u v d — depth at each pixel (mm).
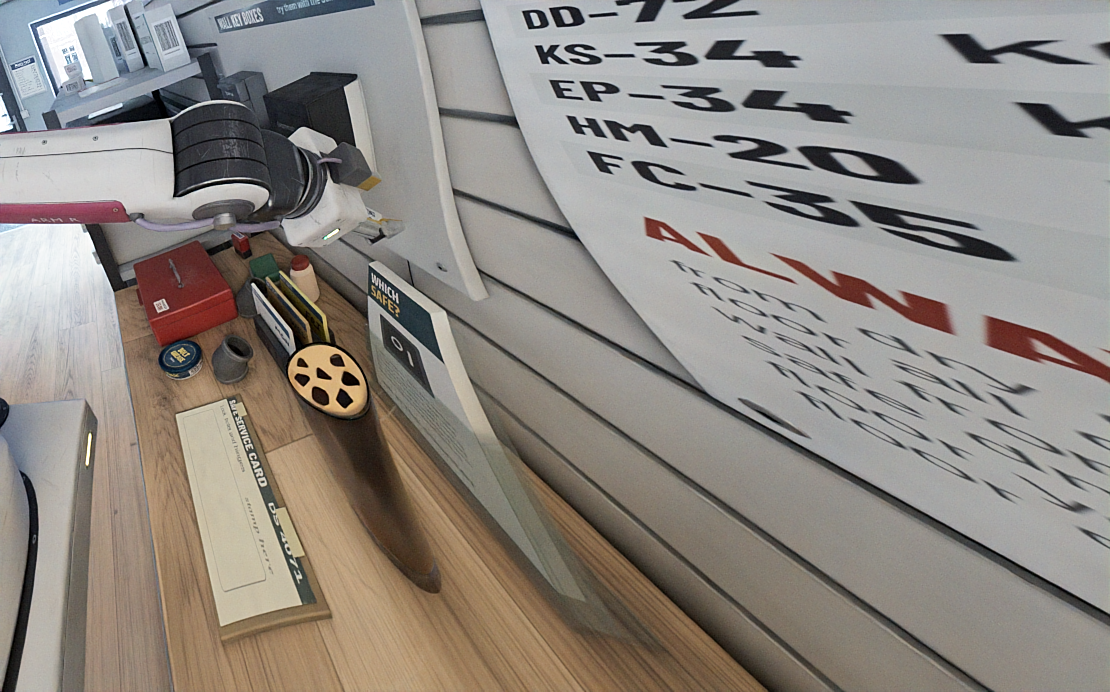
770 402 221
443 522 337
